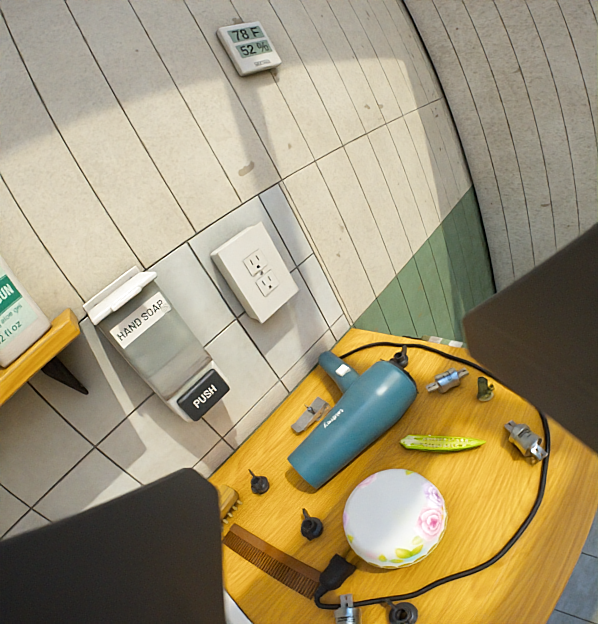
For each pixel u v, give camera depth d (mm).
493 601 210
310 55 566
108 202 386
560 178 821
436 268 932
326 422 427
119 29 339
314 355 651
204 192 473
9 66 256
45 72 292
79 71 322
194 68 428
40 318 279
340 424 414
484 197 1063
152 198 424
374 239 735
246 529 407
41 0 249
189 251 471
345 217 669
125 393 426
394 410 417
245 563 360
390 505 282
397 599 253
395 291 805
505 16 601
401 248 806
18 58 261
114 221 395
